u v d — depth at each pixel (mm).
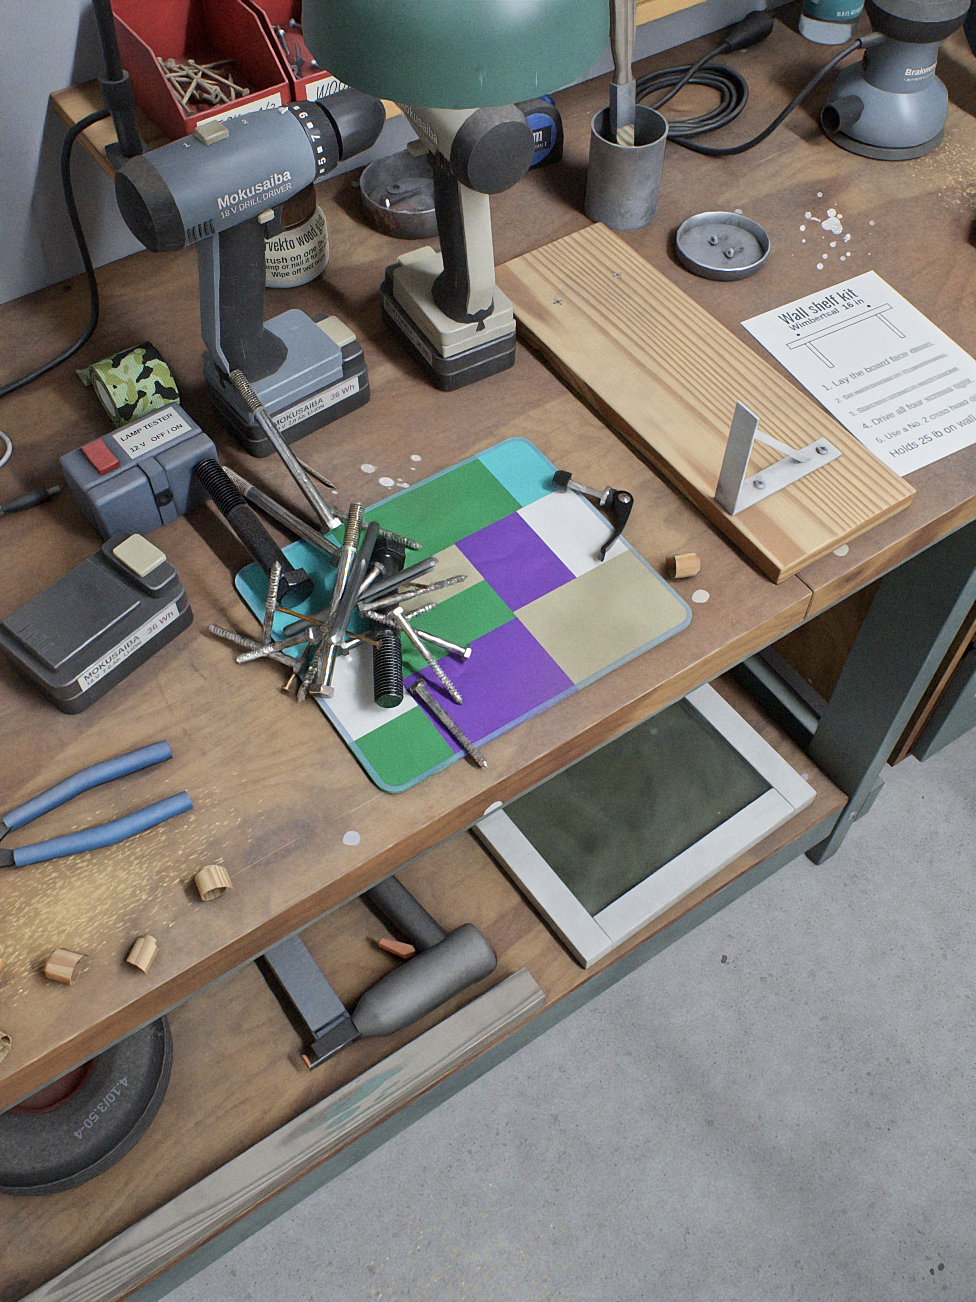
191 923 757
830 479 949
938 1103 1579
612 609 893
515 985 1422
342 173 1200
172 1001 760
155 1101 1333
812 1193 1515
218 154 794
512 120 822
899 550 954
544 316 1053
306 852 785
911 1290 1455
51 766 819
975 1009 1649
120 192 791
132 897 766
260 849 786
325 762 823
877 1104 1577
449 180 893
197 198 791
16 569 913
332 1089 1385
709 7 1328
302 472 920
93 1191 1321
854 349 1060
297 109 825
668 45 1332
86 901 764
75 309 1080
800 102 1277
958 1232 1492
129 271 1110
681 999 1653
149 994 735
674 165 1211
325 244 1094
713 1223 1495
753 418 847
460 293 960
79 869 777
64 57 968
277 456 982
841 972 1677
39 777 814
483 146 822
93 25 963
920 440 998
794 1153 1542
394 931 1492
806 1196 1513
